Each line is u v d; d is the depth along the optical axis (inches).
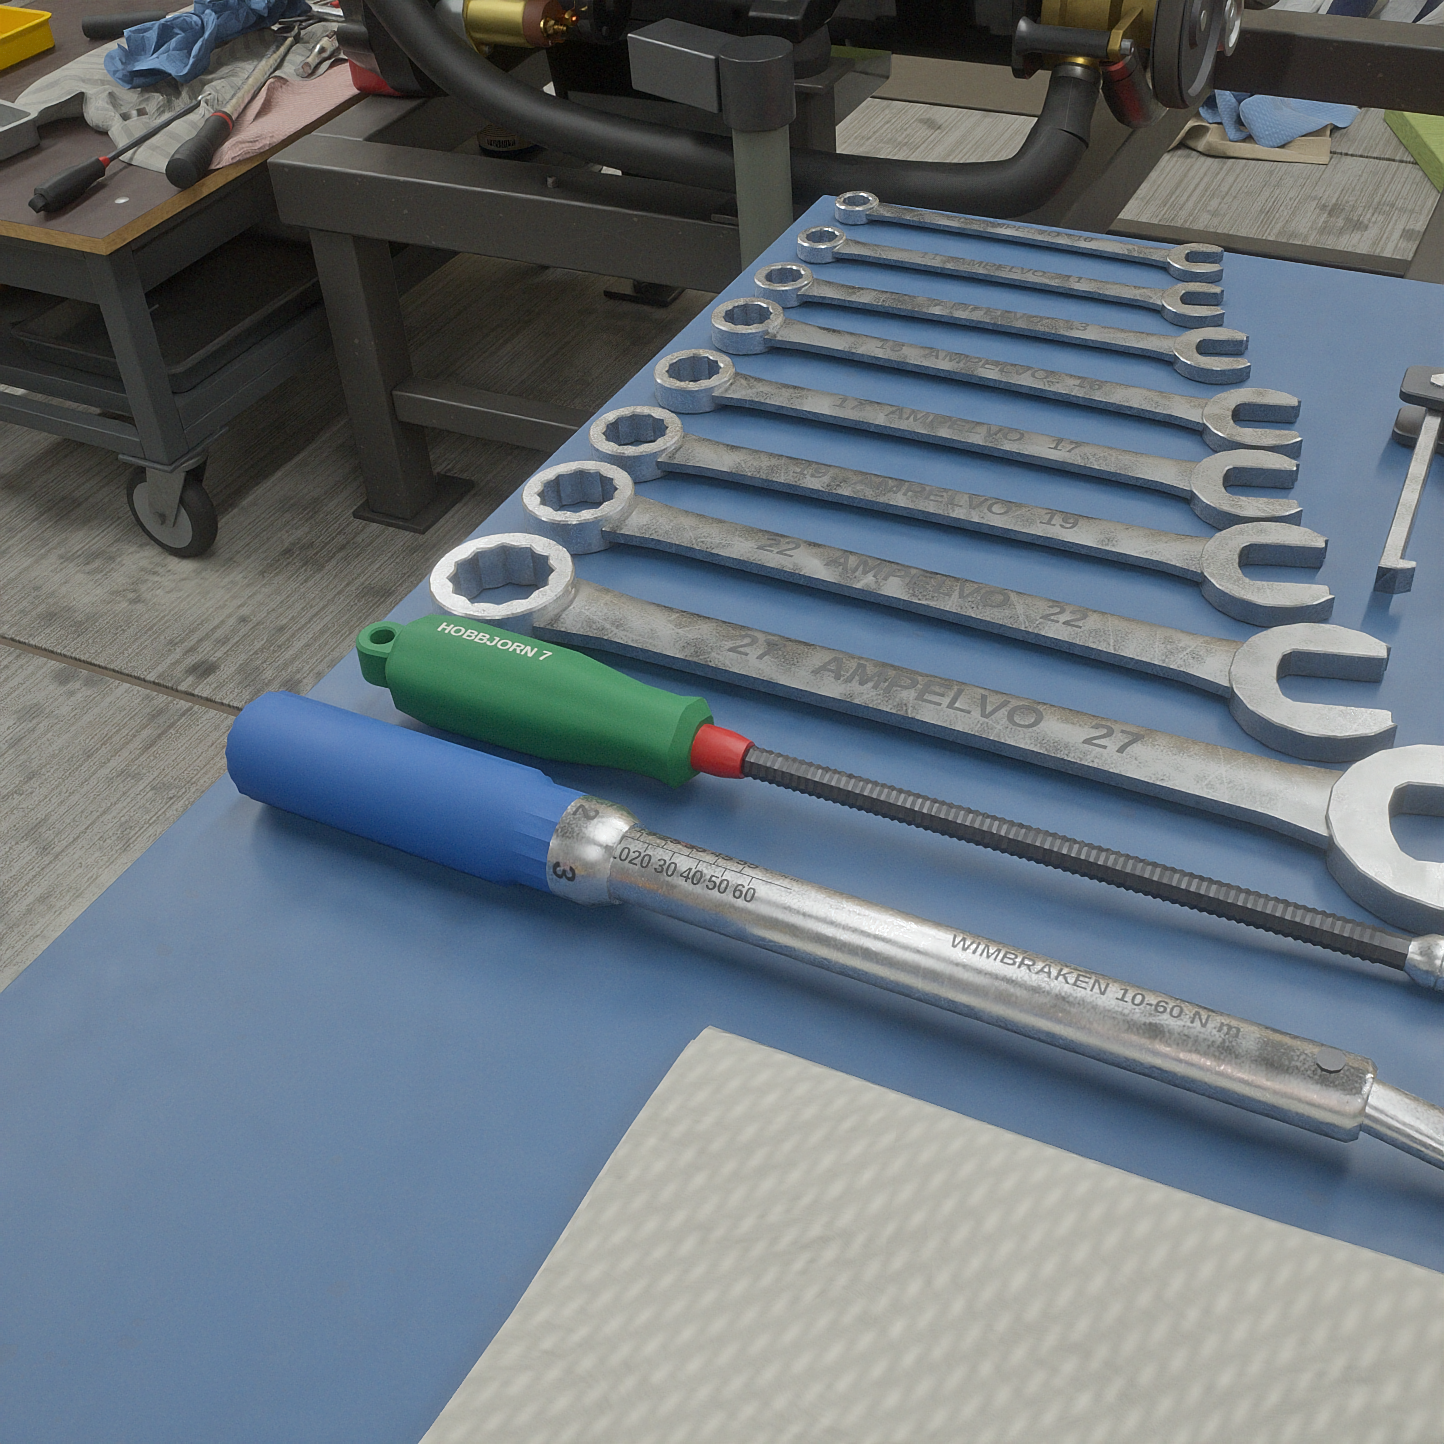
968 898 17.30
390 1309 14.30
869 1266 13.96
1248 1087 14.45
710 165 63.35
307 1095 16.05
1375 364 24.40
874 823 18.20
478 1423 13.30
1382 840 16.86
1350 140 111.07
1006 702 18.85
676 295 100.77
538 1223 14.83
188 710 75.48
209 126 74.99
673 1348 13.65
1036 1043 15.88
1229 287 26.39
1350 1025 15.75
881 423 23.64
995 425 23.40
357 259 76.38
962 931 15.77
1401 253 98.93
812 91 61.52
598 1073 16.00
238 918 17.84
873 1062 15.86
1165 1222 14.00
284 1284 14.55
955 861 17.70
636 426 24.10
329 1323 14.24
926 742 19.09
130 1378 13.98
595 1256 14.33
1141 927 16.84
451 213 71.99
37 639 80.31
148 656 78.66
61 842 69.68
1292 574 20.88
